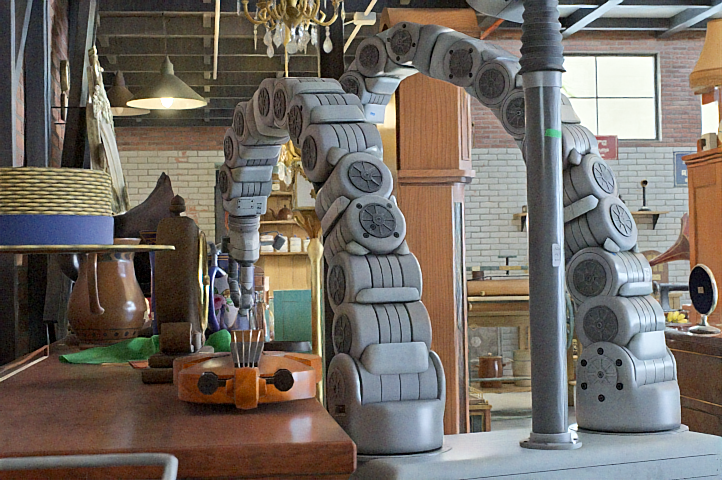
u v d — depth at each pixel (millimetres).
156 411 1491
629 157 11964
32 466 711
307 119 1940
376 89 2300
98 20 6776
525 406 10138
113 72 8702
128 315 2714
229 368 1488
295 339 5615
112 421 1398
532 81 1808
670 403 1938
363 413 1742
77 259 2948
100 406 1559
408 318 1800
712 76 5584
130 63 8103
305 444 1199
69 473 1169
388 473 1659
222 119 11255
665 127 12018
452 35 2175
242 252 2347
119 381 1919
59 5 4250
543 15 1808
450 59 2157
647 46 12021
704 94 6114
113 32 6869
